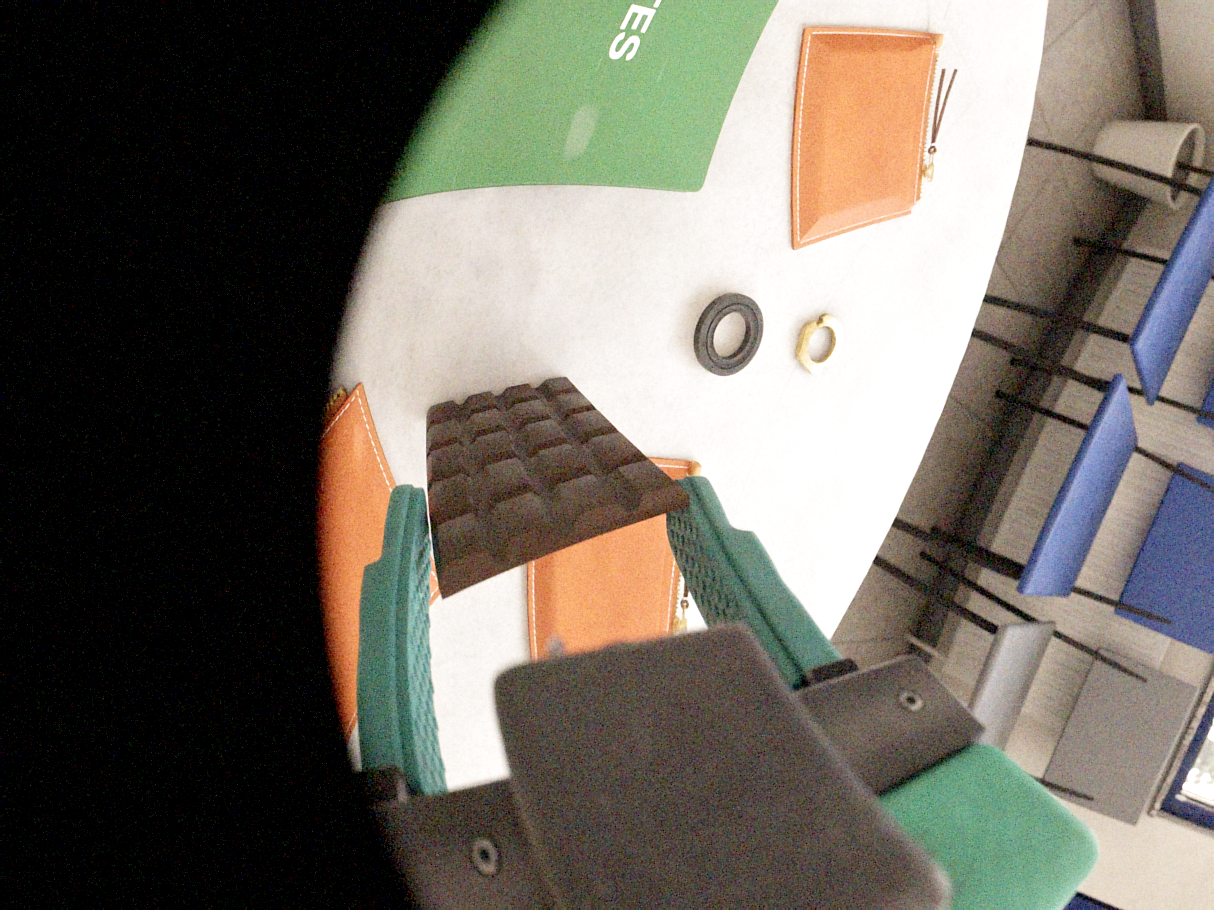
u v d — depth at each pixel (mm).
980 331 1010
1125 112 1355
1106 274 1640
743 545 95
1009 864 60
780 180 165
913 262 282
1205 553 1349
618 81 60
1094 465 1023
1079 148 1247
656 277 129
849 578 346
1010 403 1584
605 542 138
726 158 131
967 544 1379
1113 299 1536
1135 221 1657
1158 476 1449
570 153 59
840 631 1137
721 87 102
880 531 366
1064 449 1478
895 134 206
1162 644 1394
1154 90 1344
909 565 1366
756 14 91
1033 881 60
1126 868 1394
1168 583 1333
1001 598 1331
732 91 108
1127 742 1276
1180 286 1076
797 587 291
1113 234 1655
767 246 178
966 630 1434
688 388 168
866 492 334
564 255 82
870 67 164
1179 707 1298
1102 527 1446
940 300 326
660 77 75
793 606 92
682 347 157
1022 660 1076
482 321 56
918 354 330
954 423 1327
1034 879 60
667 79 78
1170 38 1116
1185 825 1425
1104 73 1135
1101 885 1390
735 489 218
